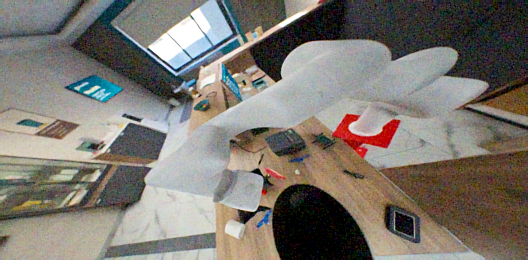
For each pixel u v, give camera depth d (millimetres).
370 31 1196
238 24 2916
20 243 1237
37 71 2025
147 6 2412
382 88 173
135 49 2957
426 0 806
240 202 224
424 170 250
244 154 805
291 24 1329
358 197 448
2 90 1640
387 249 355
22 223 1296
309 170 575
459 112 974
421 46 947
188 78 3629
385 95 176
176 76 3758
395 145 1018
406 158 940
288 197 435
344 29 1419
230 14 2729
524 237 170
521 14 588
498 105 830
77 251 1466
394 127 521
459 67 843
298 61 166
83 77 2557
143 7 2413
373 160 1019
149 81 3732
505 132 812
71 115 2080
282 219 360
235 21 2855
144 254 1380
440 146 902
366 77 125
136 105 3267
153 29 2729
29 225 1319
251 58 1555
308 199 446
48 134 1761
